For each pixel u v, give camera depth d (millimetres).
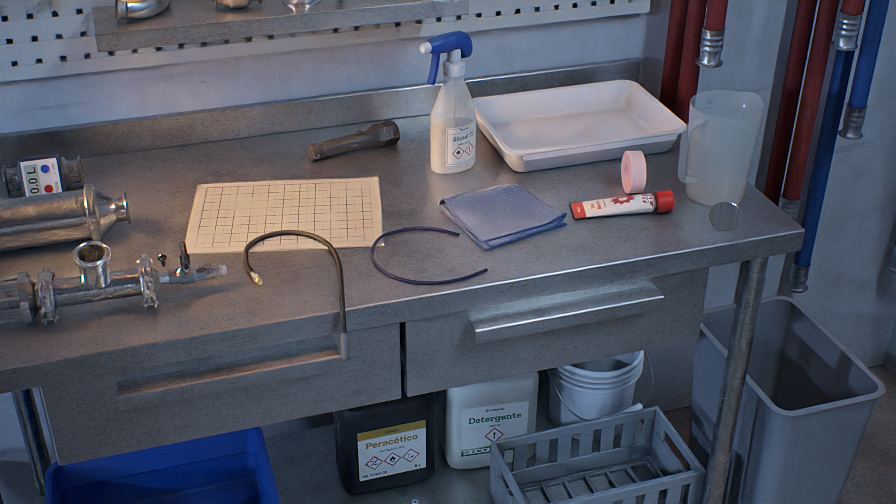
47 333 1434
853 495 2438
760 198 1761
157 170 1836
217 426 1535
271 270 1569
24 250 1613
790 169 2256
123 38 1649
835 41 2051
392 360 1571
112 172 1829
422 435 2115
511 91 2065
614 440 2296
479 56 2029
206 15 1706
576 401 2239
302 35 1872
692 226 1683
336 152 1870
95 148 1869
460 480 2191
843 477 2079
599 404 2230
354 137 1881
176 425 1512
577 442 2290
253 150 1903
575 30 2064
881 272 2670
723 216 1659
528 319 1572
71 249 1616
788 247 1684
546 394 2426
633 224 1687
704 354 2157
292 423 2340
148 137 1889
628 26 2095
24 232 1570
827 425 1969
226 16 1703
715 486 1983
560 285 1581
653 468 2209
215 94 1908
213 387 1456
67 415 1448
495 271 1569
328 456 2250
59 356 1391
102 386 1442
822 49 2108
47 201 1584
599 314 1604
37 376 1390
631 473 2196
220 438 2080
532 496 2153
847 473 2078
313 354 1498
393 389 1600
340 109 1974
